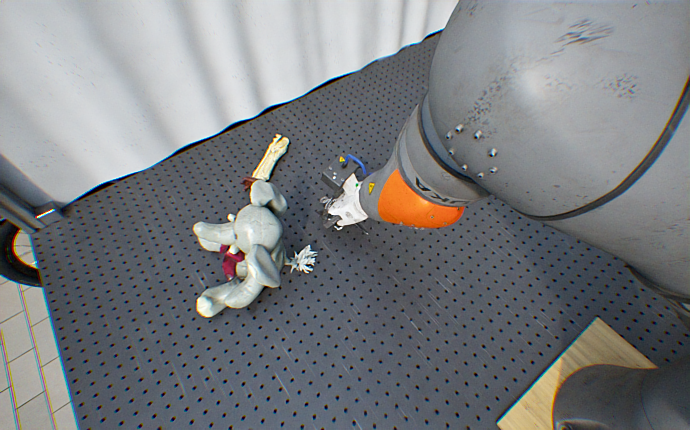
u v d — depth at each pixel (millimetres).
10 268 1248
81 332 713
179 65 860
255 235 625
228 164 974
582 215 194
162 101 899
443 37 203
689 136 165
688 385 416
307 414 619
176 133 980
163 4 757
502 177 196
